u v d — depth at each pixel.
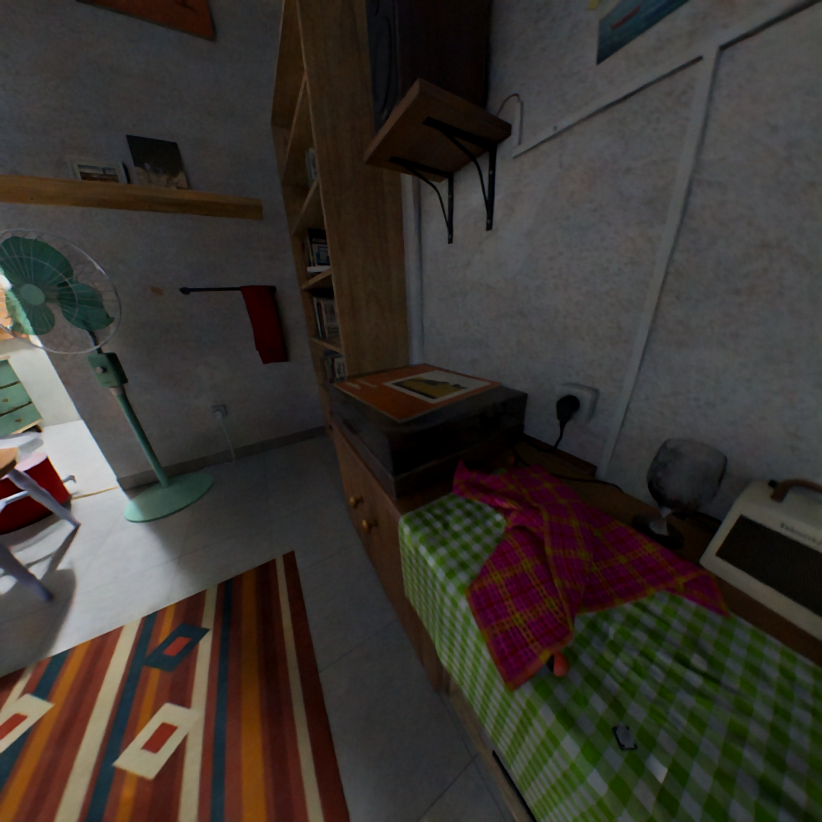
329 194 0.763
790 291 0.274
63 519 1.054
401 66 0.413
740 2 0.244
